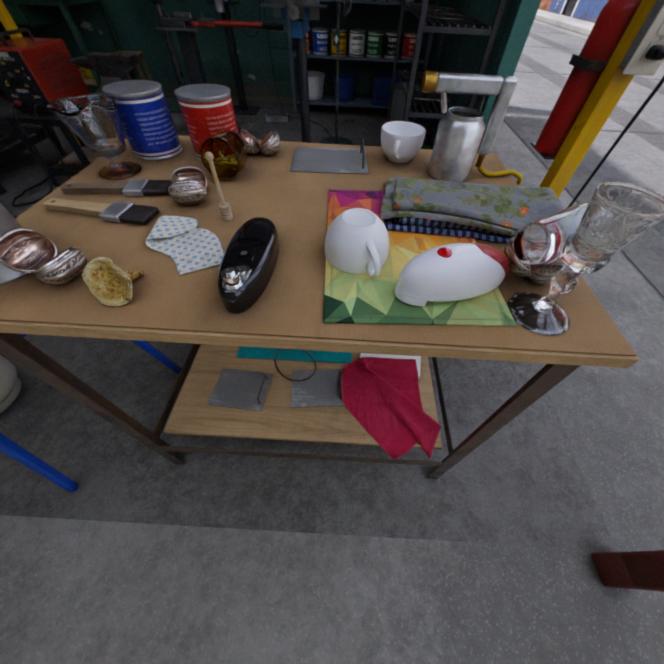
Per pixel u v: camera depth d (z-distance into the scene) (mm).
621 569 815
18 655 745
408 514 966
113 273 388
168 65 3482
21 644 757
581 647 788
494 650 779
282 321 389
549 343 381
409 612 820
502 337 385
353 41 3000
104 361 1288
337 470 1043
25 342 527
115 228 507
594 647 789
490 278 396
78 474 1007
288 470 1038
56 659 743
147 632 778
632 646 793
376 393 998
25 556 867
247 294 383
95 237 489
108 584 835
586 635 803
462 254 376
